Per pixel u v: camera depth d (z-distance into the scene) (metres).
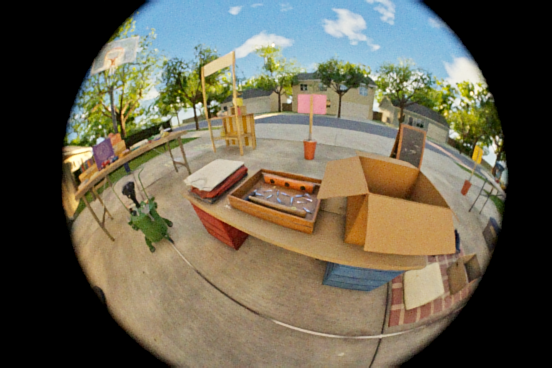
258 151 2.589
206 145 3.357
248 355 0.183
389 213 0.248
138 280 0.334
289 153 2.437
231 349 0.199
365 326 0.279
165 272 0.513
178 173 1.865
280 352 0.219
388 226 0.230
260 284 0.596
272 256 0.773
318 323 0.369
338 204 0.603
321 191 0.398
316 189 0.700
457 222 0.562
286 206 0.549
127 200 1.099
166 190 1.411
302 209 0.572
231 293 0.523
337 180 0.418
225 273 0.636
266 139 3.442
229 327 0.327
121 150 0.746
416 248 0.171
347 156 2.305
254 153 2.494
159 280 0.437
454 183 1.244
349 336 0.255
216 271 0.637
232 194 0.583
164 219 0.815
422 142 1.180
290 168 1.893
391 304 0.335
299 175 0.707
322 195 0.377
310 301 0.496
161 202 1.181
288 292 0.554
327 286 0.566
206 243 0.820
